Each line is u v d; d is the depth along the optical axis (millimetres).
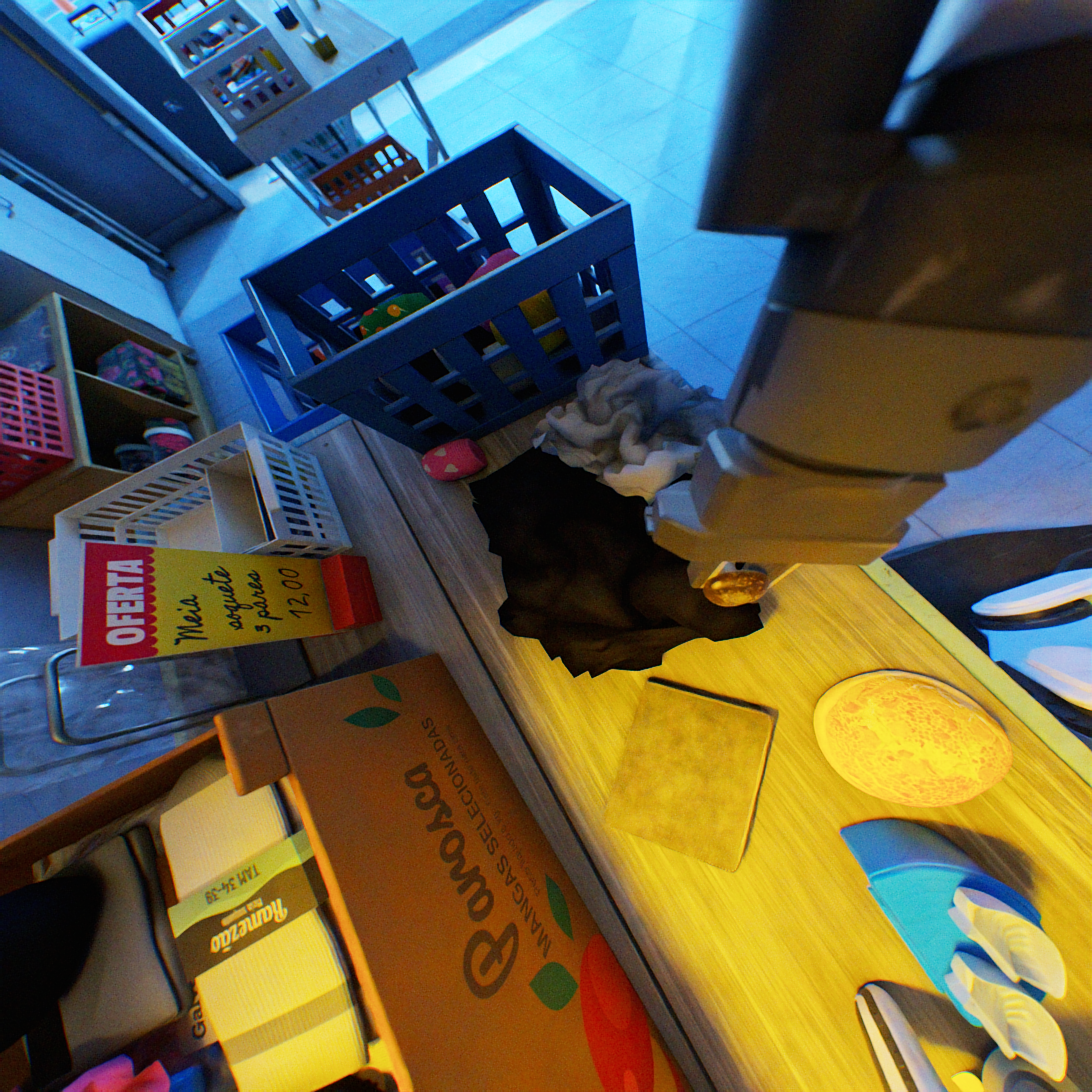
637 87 1552
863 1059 219
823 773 261
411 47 2043
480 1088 156
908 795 219
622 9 1737
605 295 296
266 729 190
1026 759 241
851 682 262
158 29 1100
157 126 1652
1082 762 234
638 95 1536
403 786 225
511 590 307
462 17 2019
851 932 235
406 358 271
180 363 1551
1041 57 52
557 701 311
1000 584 670
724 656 295
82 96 1488
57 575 359
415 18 2149
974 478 879
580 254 252
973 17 54
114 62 1617
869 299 72
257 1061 167
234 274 1791
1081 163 51
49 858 268
